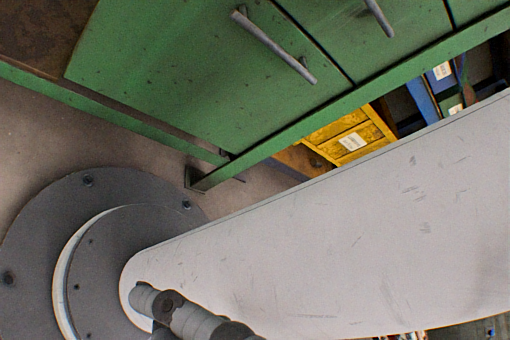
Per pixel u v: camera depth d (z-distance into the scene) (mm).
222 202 842
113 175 573
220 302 247
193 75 436
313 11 339
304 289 189
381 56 404
